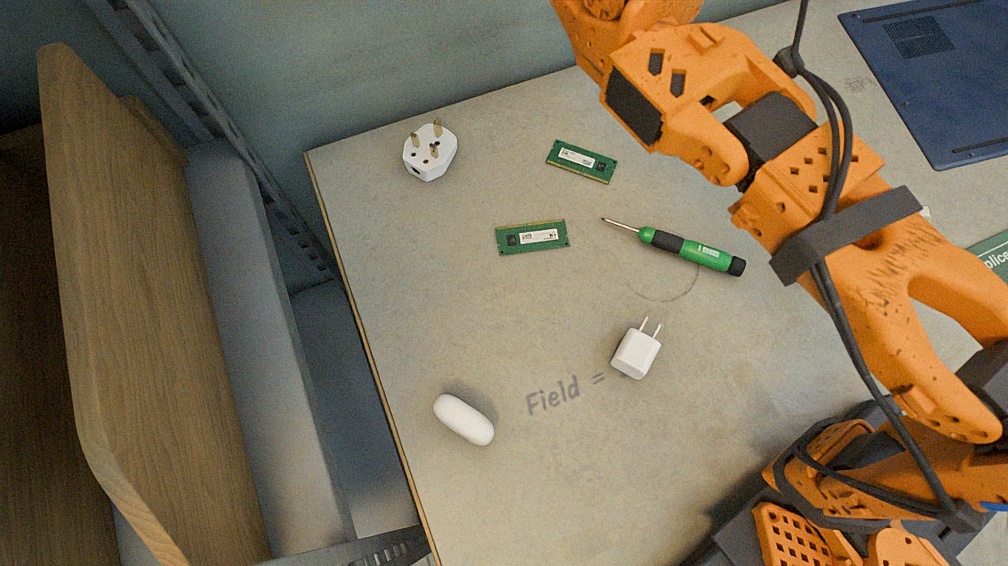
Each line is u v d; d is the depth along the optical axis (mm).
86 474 374
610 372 490
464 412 430
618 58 236
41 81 324
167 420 312
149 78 423
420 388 482
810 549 382
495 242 534
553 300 513
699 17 641
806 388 487
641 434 471
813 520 340
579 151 569
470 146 572
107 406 263
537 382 486
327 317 807
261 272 454
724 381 489
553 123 584
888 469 254
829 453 323
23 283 381
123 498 260
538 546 439
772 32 636
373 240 532
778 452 467
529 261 527
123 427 269
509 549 437
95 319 279
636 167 567
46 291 402
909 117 592
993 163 577
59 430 364
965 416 193
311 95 522
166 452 299
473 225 540
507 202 549
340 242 531
